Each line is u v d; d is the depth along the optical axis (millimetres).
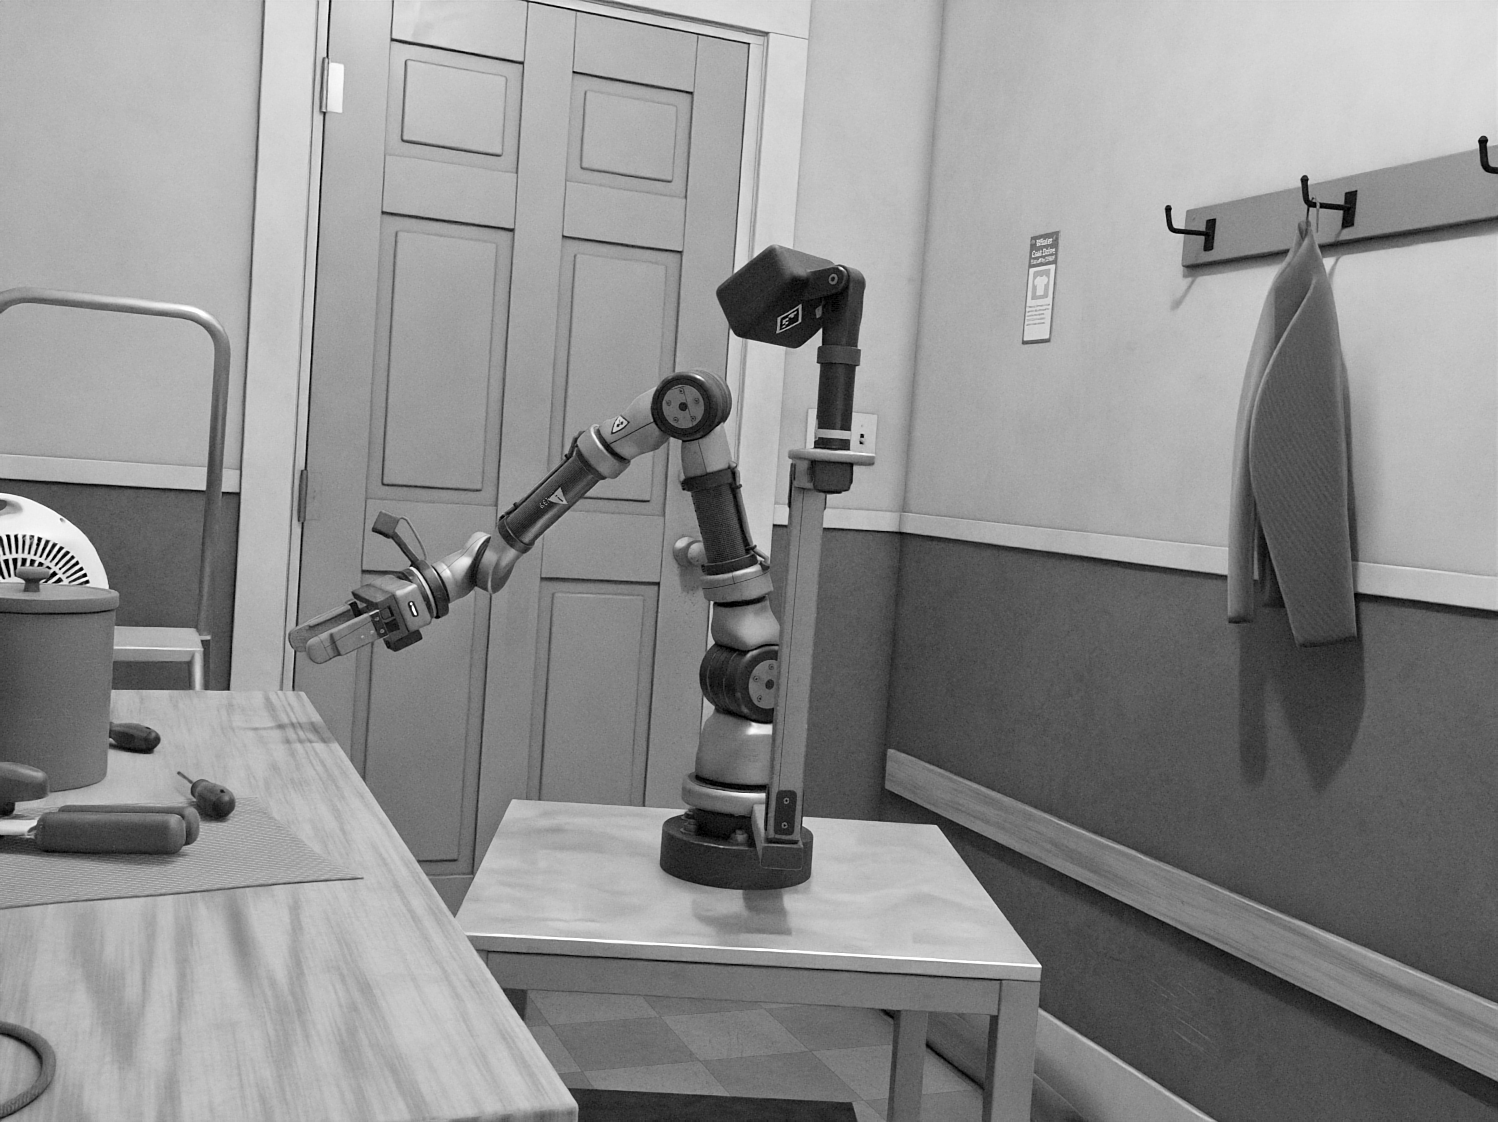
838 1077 2799
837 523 3338
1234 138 2435
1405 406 2085
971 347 3162
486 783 3093
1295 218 2273
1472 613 1967
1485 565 1952
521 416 3060
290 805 1346
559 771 3154
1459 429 2000
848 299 1142
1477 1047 1911
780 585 3307
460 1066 802
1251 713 2335
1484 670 1946
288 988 899
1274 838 2278
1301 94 2301
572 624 3139
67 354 2739
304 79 2838
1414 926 2032
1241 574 2171
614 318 3122
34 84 2686
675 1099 1877
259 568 2875
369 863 1177
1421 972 2009
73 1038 806
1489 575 1946
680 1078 2741
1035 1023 1425
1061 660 2808
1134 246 2663
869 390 3352
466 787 3090
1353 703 2146
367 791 1421
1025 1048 1426
